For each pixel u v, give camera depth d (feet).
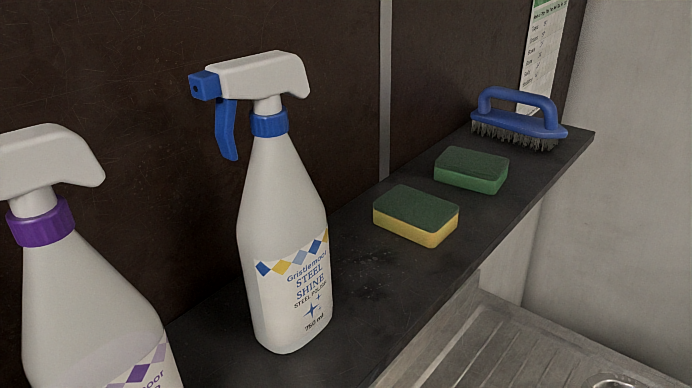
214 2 1.405
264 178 1.254
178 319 1.671
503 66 3.148
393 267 1.863
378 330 1.599
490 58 2.958
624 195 4.532
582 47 4.229
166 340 1.128
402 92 2.325
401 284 1.781
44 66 1.123
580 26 4.125
